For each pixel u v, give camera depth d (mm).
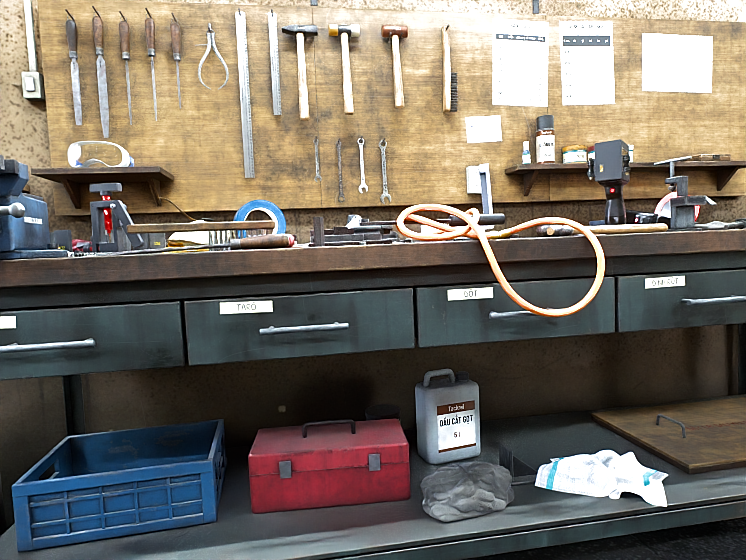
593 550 1328
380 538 1070
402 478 1218
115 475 1095
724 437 1459
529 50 1723
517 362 1818
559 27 1736
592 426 1663
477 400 1451
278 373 1678
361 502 1212
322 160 1629
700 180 1862
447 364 1775
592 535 1118
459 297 1015
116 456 1363
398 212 1715
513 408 1826
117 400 1599
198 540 1093
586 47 1757
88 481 1084
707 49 1835
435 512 1121
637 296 1083
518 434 1621
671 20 1806
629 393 1901
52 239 1367
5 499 1560
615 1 1802
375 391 1737
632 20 1781
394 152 1666
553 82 1745
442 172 1697
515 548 1089
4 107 1499
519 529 1094
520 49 1718
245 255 930
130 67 1518
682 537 1368
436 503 1129
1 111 1498
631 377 1899
